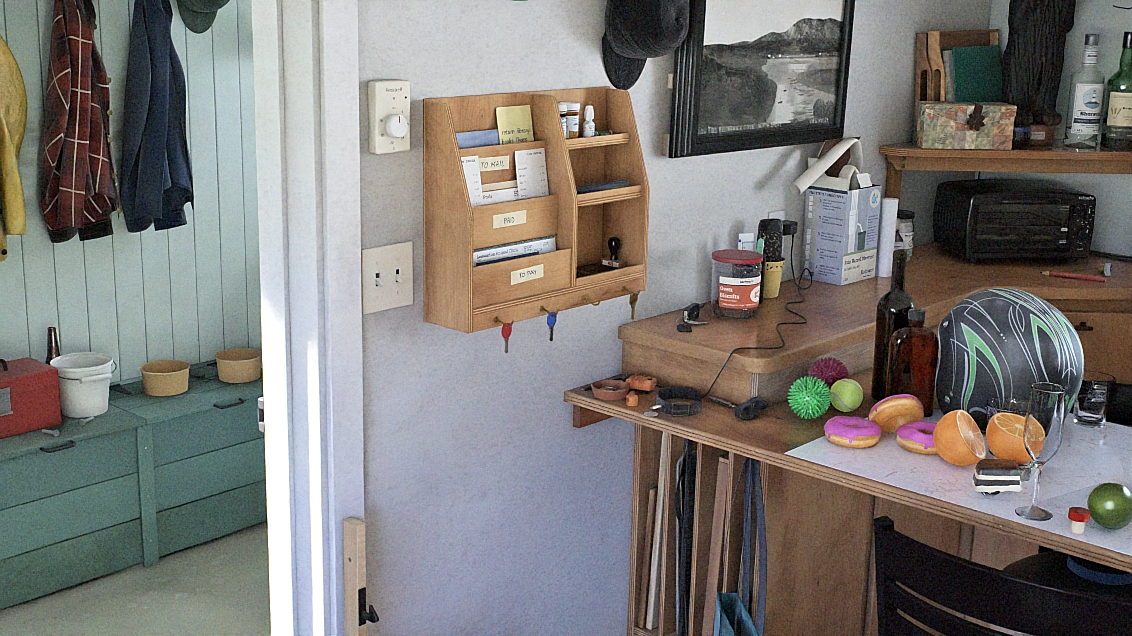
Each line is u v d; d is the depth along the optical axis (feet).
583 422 9.258
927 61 11.826
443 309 7.923
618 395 8.968
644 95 9.227
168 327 14.364
